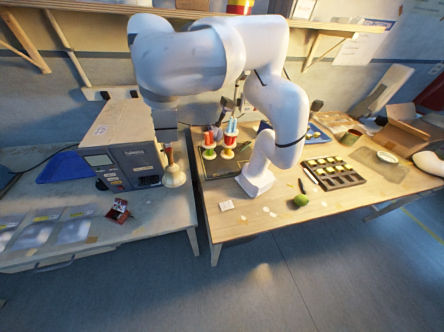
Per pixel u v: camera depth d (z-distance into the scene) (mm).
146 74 181
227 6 545
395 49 985
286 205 616
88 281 1013
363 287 1079
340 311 981
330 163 794
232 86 905
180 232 1274
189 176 758
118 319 898
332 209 615
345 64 970
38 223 548
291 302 998
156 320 904
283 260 1170
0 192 623
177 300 972
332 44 865
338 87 1100
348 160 846
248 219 564
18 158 776
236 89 731
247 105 784
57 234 534
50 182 654
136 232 554
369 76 1094
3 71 626
